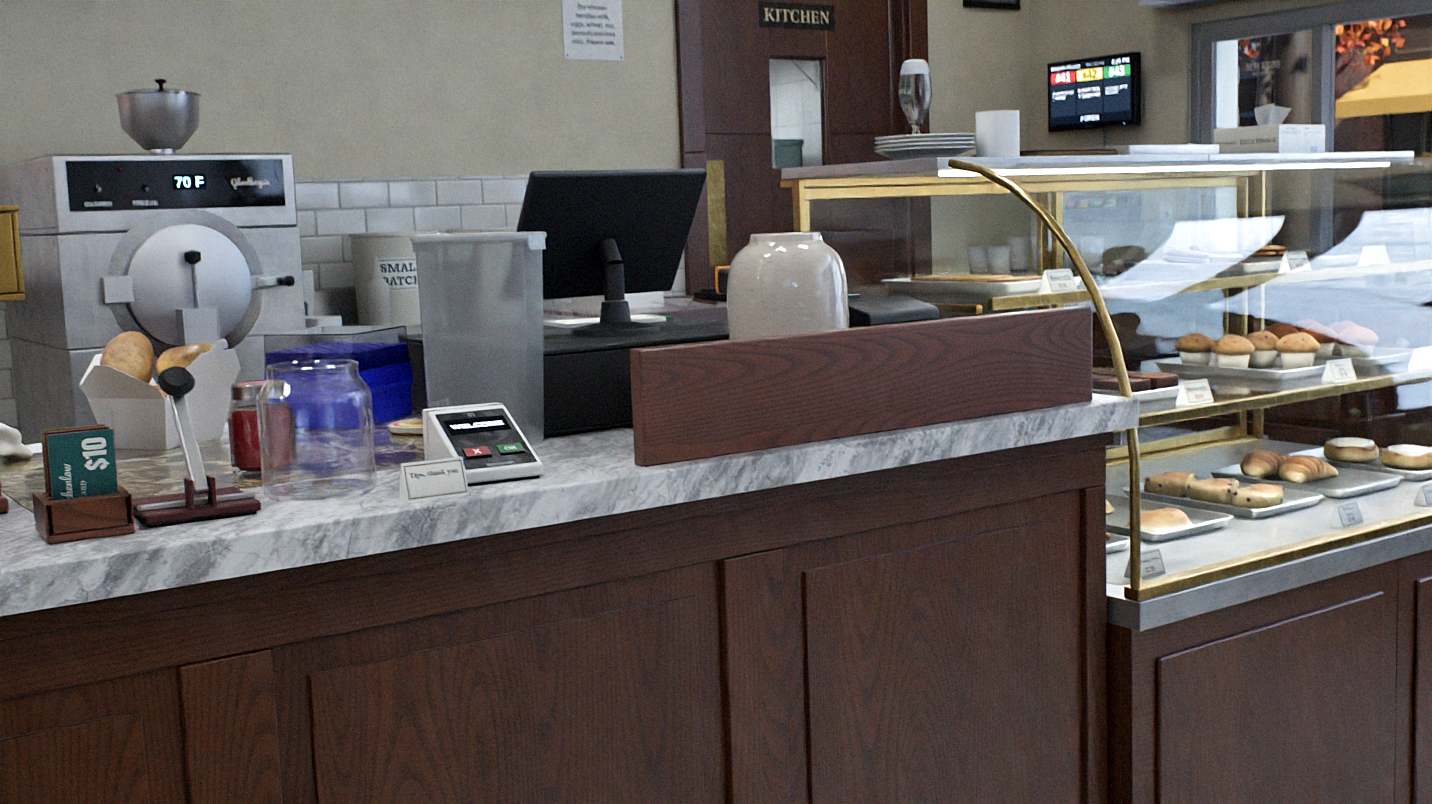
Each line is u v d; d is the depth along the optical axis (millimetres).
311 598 1423
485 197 4640
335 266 4383
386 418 2031
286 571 1394
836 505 1786
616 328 1991
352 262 4414
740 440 1664
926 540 1889
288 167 3575
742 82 5222
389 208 4465
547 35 4718
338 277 4391
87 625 1309
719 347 1637
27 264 3588
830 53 5434
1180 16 5339
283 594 1407
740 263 1830
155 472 1674
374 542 1396
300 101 4286
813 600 1783
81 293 3332
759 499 1704
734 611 1711
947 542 1903
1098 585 2067
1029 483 1972
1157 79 5446
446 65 4532
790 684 1781
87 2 3944
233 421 1626
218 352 1859
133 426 1848
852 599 1818
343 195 4380
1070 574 2048
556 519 1505
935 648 1904
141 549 1277
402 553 1459
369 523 1392
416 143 4497
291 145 4281
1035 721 2022
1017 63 5902
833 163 5481
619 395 1882
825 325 1813
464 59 4564
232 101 4177
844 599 1811
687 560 1668
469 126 4591
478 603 1524
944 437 1802
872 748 1856
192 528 1356
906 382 1798
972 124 5789
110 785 1335
